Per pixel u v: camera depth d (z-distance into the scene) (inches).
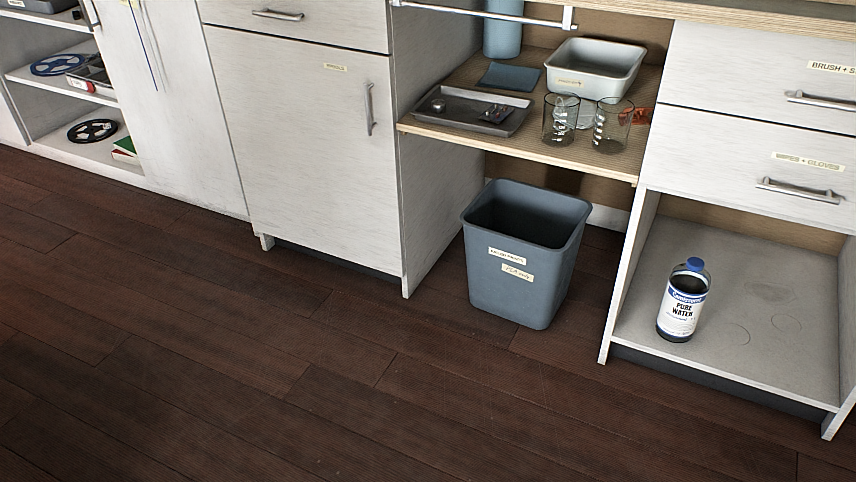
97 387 60.46
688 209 71.24
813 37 36.60
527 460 53.09
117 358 63.33
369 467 52.94
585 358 61.78
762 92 39.59
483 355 62.41
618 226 77.37
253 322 66.88
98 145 89.85
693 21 38.29
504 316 66.04
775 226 67.68
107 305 69.53
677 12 38.41
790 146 40.69
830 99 38.05
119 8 65.17
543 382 59.56
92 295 70.90
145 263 75.22
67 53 90.59
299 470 52.88
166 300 69.97
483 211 65.52
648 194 52.05
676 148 44.30
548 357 62.01
